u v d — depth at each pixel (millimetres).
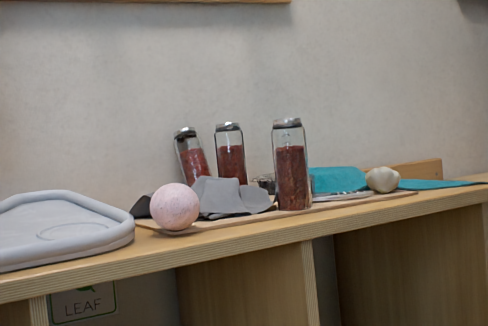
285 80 1326
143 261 754
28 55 1072
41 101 1083
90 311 1106
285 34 1326
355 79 1417
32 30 1075
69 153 1106
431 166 1509
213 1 1224
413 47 1503
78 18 1113
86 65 1120
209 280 1089
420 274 1183
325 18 1377
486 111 1627
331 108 1385
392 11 1471
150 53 1179
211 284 1085
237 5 1270
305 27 1351
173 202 826
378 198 991
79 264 723
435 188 1067
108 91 1140
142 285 1154
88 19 1122
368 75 1436
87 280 721
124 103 1155
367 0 1434
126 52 1156
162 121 1191
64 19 1102
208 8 1238
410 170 1476
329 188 1066
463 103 1586
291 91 1333
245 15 1279
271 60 1309
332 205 959
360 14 1424
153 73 1182
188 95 1217
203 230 867
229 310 1049
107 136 1139
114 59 1145
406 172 1470
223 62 1254
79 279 717
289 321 923
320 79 1370
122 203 1153
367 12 1434
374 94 1444
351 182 1098
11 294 681
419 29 1513
